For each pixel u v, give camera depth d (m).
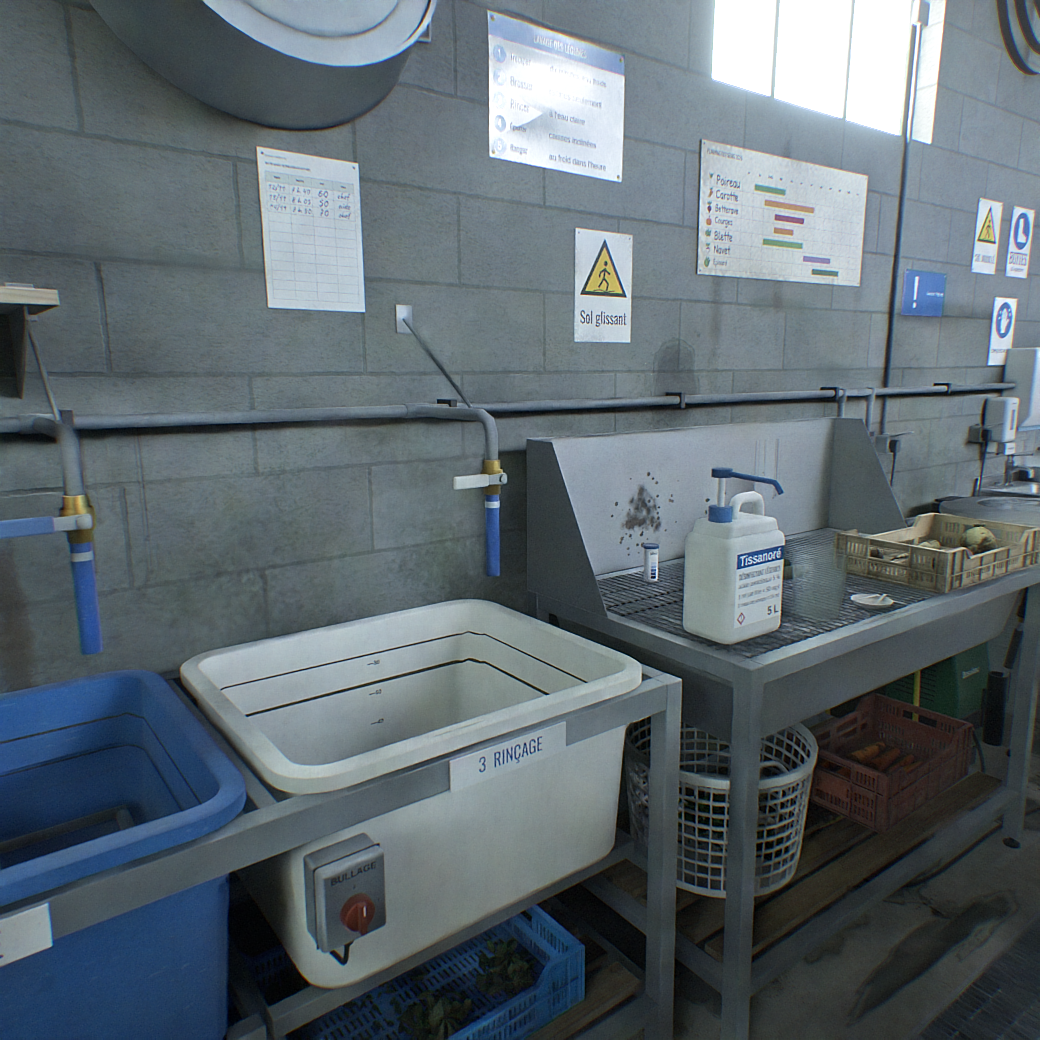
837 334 2.788
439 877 1.241
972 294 3.309
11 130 1.322
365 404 1.760
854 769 2.151
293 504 1.694
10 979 0.894
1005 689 2.767
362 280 1.710
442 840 1.230
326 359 1.692
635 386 2.245
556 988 1.493
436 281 1.821
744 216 2.403
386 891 1.184
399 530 1.857
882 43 2.873
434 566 1.929
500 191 1.889
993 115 3.189
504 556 2.053
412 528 1.877
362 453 1.772
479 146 1.838
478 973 1.612
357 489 1.778
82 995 0.945
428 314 1.821
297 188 1.601
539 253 1.982
